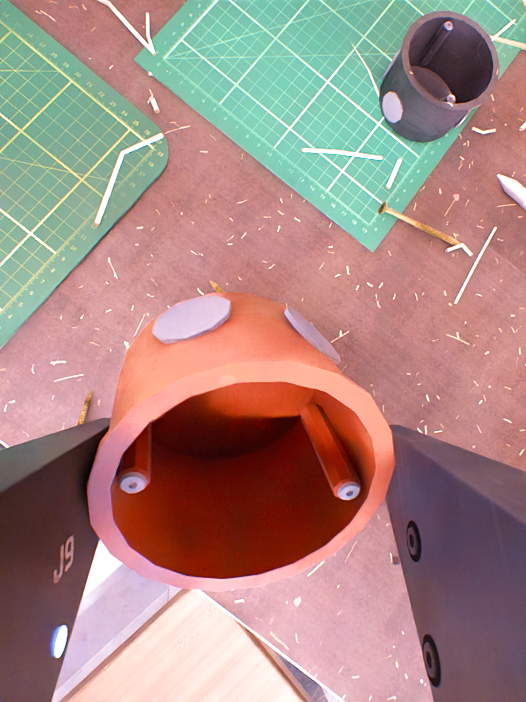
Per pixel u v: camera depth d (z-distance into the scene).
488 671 0.068
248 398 0.149
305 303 0.333
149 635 0.332
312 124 0.346
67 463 0.090
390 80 0.333
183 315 0.116
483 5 0.382
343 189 0.344
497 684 0.066
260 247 0.332
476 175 0.367
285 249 0.335
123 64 0.330
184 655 0.334
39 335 0.301
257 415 0.153
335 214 0.341
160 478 0.139
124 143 0.321
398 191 0.351
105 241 0.315
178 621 0.336
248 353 0.098
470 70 0.341
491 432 0.345
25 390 0.296
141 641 0.331
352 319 0.337
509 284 0.361
